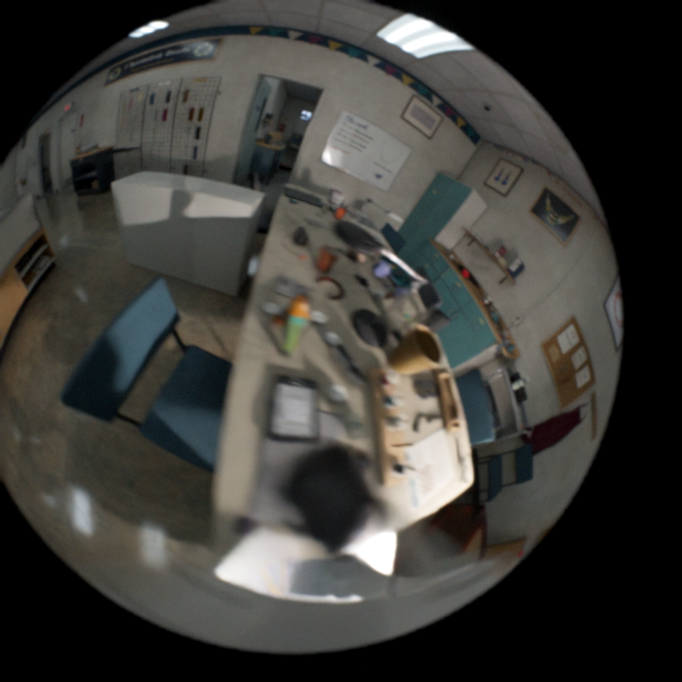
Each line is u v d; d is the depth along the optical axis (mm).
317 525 75
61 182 1390
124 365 357
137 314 369
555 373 584
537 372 813
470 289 1446
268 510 271
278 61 881
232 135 1818
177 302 1284
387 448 408
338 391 476
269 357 484
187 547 447
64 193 1548
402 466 358
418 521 785
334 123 1667
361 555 294
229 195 937
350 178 2330
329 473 95
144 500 531
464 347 1457
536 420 660
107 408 307
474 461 1174
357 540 65
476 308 1381
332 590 184
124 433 695
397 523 62
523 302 1083
